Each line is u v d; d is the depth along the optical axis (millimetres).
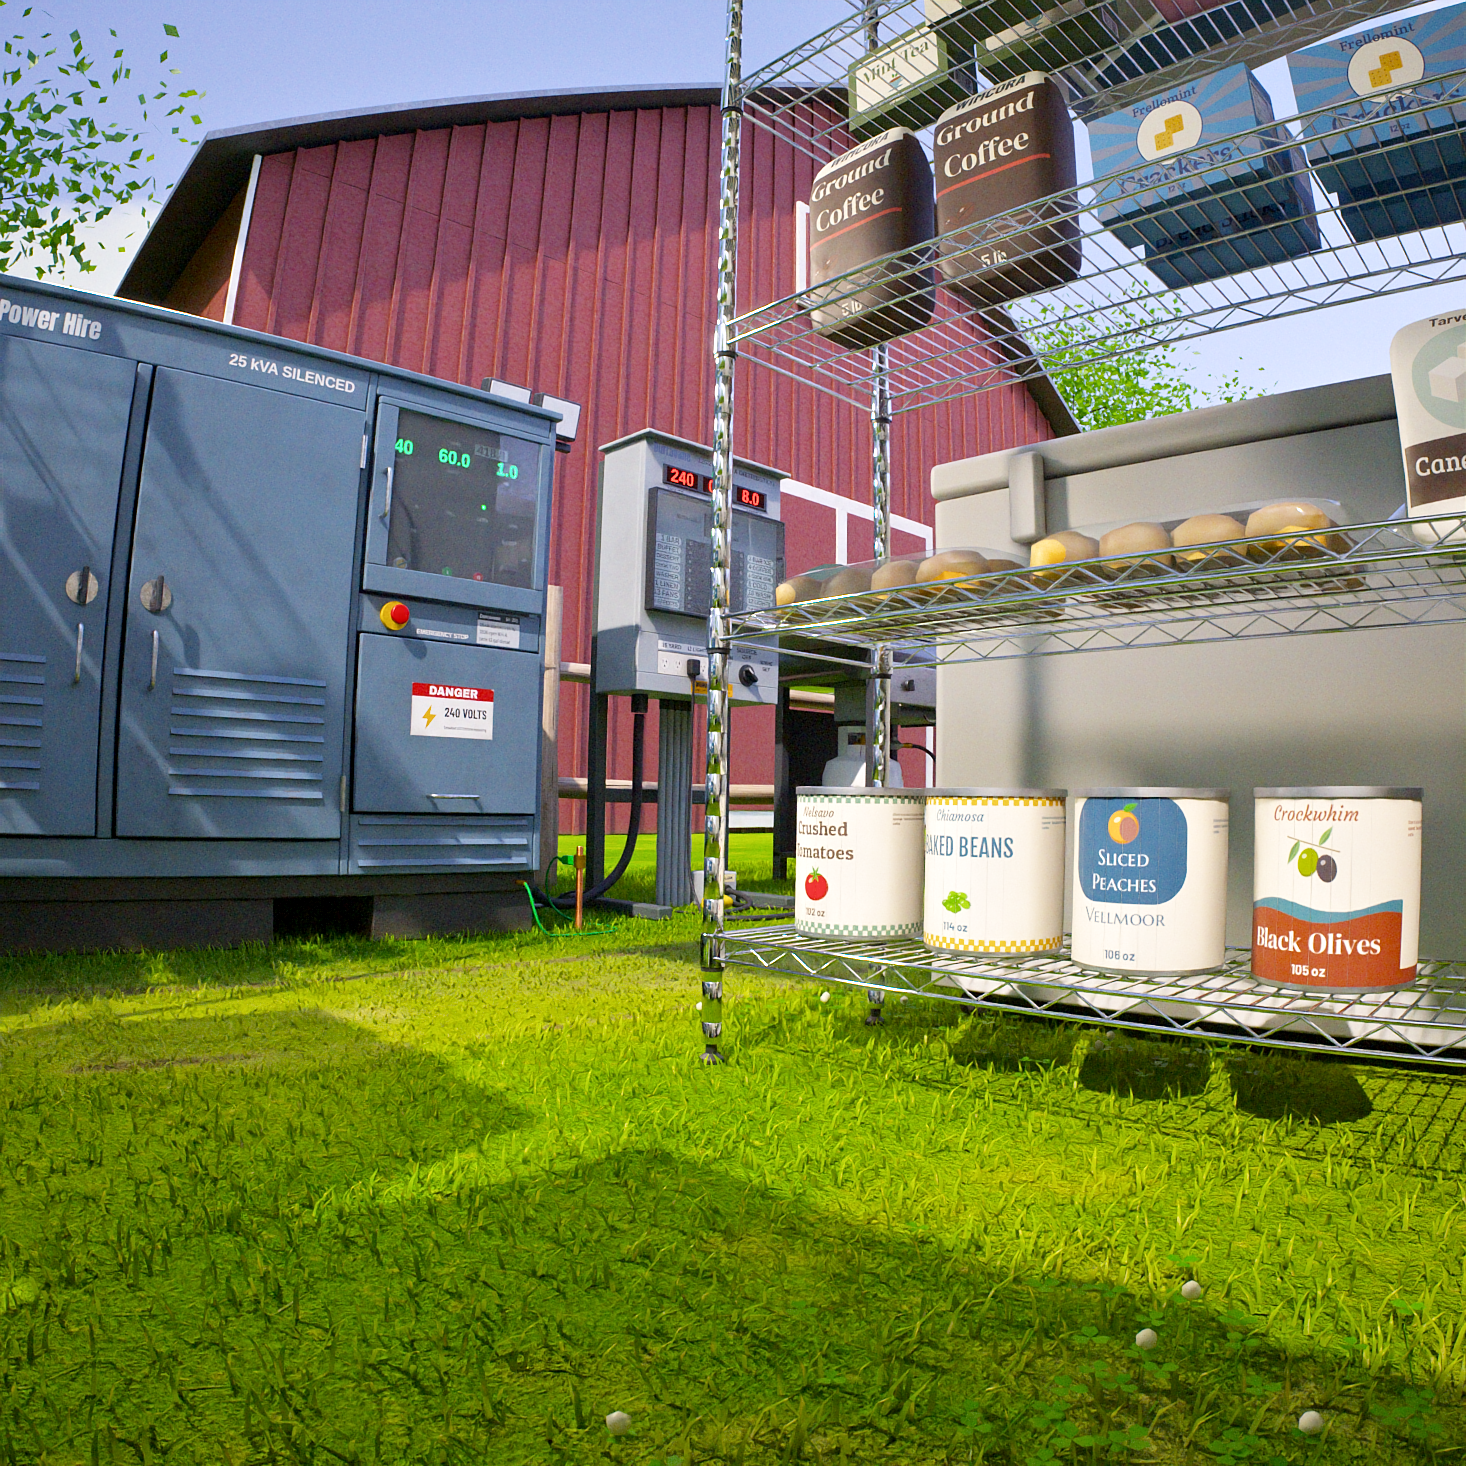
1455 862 1022
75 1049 1057
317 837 1942
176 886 1769
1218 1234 680
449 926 2192
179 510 1755
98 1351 431
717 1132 960
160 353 1732
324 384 1977
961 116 1163
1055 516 1433
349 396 2018
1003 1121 990
